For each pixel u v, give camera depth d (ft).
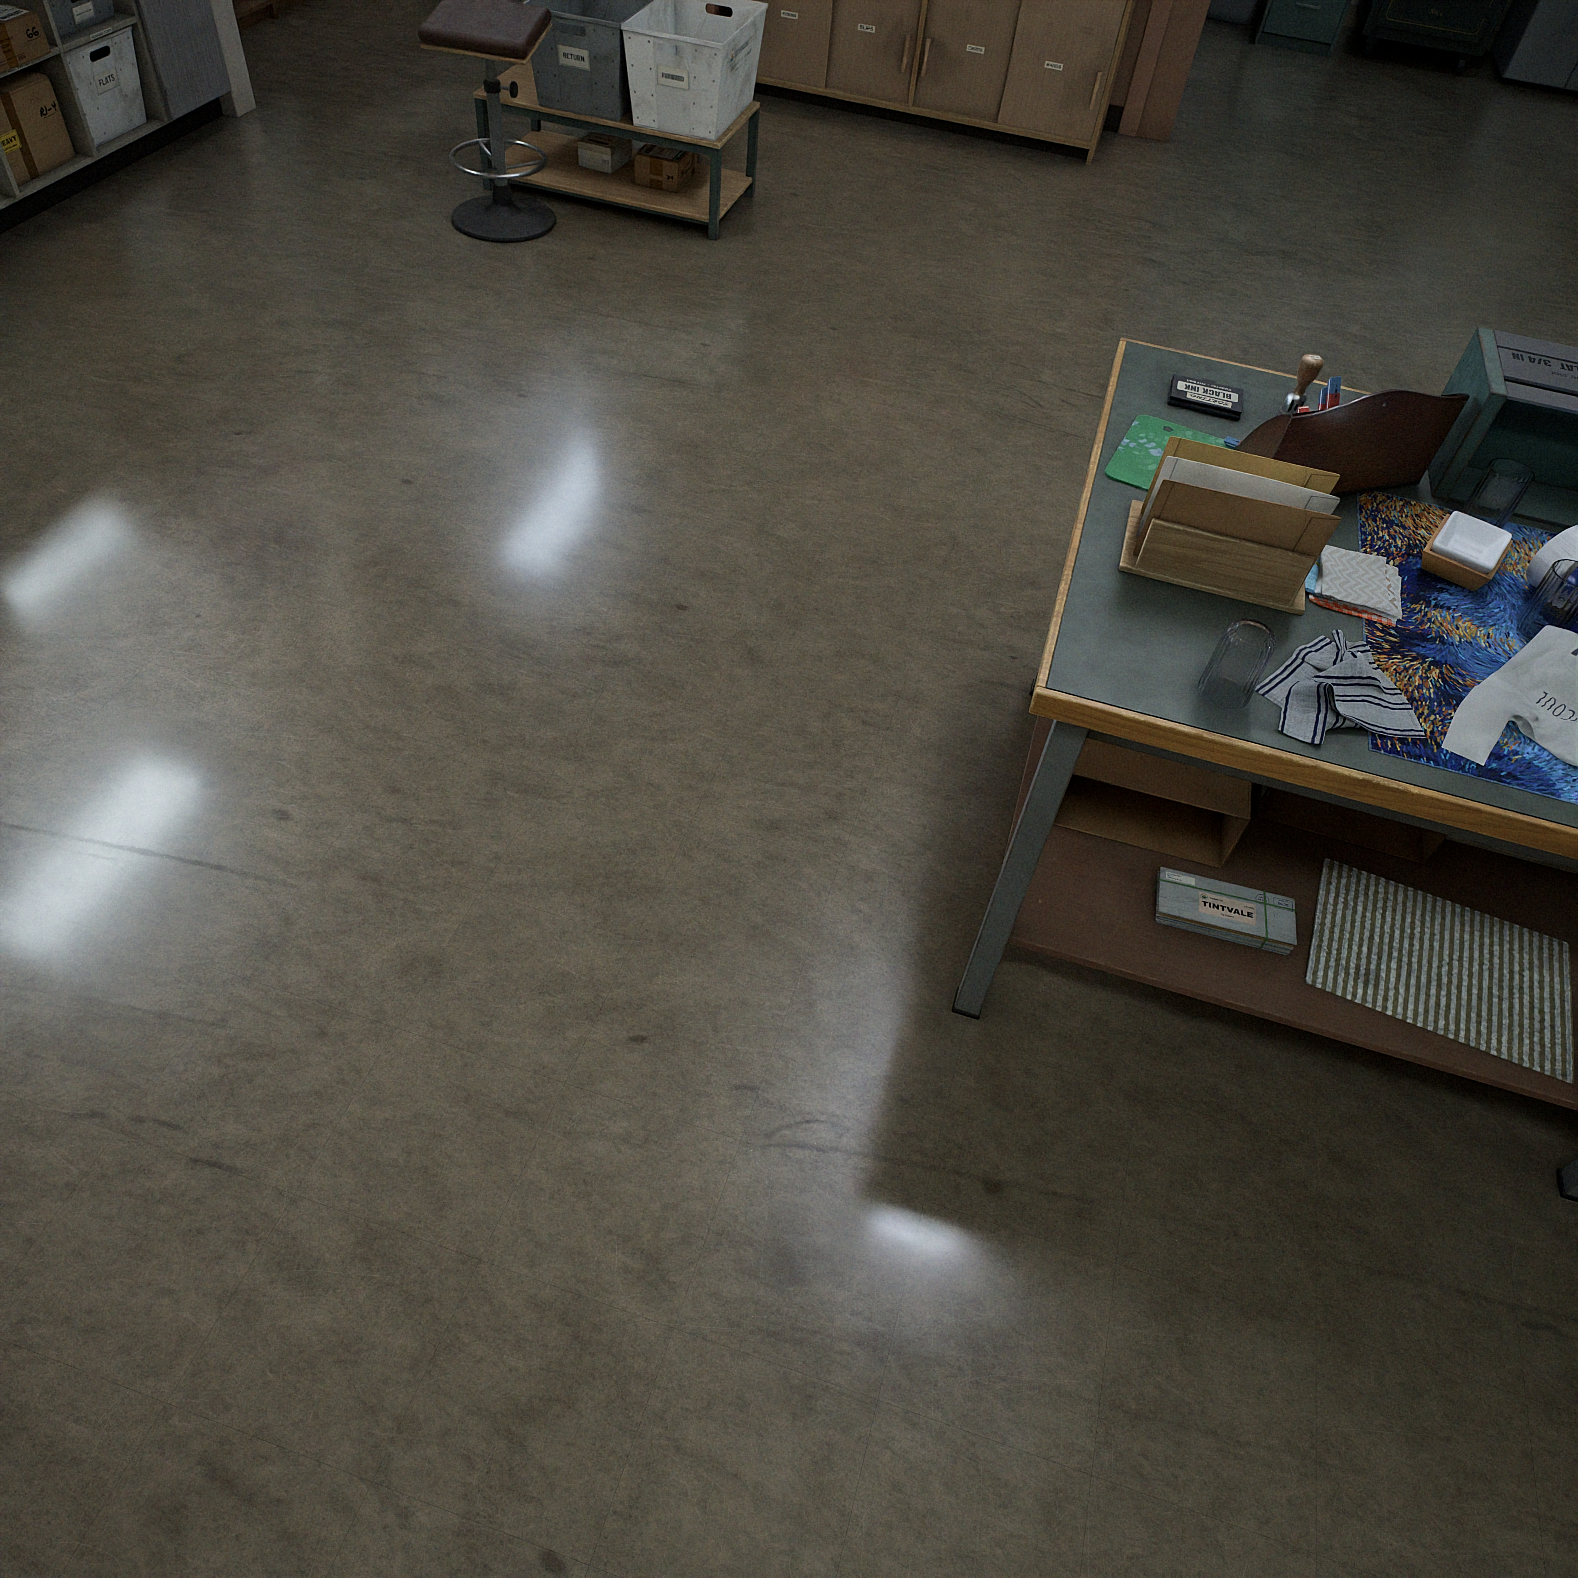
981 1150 6.323
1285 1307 5.903
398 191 13.514
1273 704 4.925
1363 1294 5.981
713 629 8.941
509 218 13.049
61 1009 6.412
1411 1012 6.177
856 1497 5.189
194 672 8.179
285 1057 6.337
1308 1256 6.088
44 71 12.124
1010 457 10.887
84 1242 5.622
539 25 11.767
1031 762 7.177
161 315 11.275
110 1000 6.472
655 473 10.235
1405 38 19.681
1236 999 6.154
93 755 7.610
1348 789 4.743
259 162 13.711
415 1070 6.351
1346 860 6.865
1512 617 5.466
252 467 9.799
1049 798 5.446
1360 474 5.937
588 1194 5.983
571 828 7.546
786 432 10.846
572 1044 6.533
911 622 9.194
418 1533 4.963
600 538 9.564
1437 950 6.465
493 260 12.593
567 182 13.517
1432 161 17.086
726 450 10.566
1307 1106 6.667
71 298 11.342
